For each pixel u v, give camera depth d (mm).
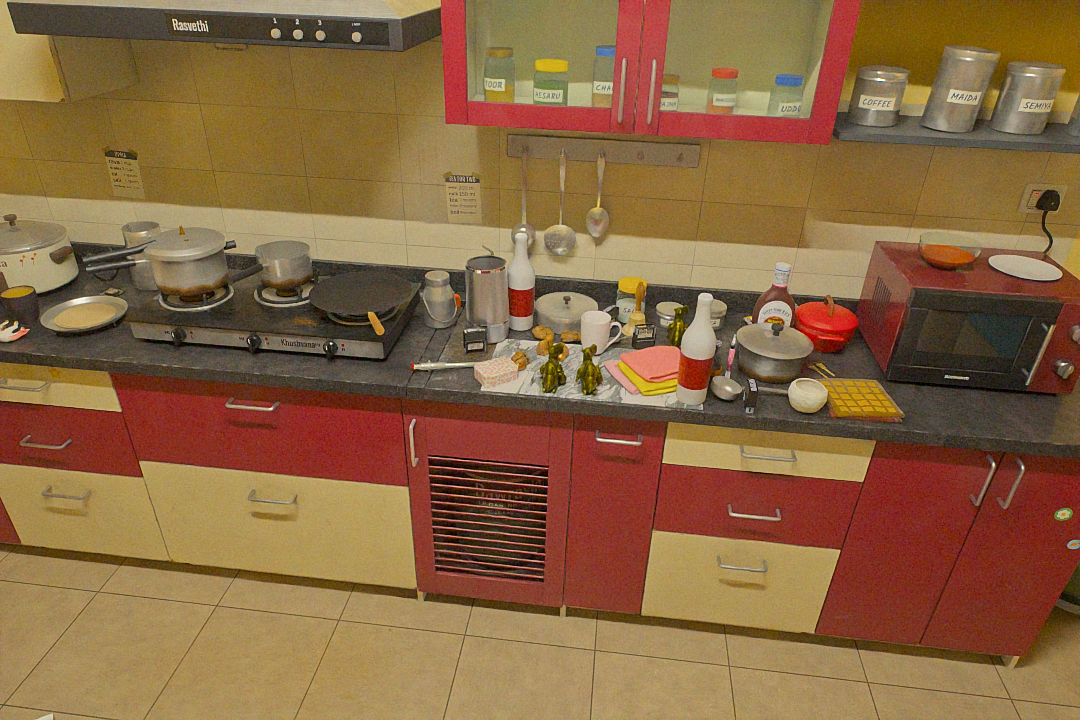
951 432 1716
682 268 2212
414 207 2214
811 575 2032
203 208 2299
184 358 1911
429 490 2040
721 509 1951
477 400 1821
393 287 2042
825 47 1581
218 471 2098
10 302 1986
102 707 1968
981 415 1783
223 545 2255
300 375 1854
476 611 2285
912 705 2043
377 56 2003
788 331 1919
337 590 2342
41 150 2263
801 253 2144
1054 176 1954
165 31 1580
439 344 2016
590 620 2267
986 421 1760
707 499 1939
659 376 1830
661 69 1640
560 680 2080
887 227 2076
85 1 1578
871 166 1997
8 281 2123
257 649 2141
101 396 2006
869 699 2055
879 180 2013
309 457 2029
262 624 2219
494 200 2173
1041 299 1743
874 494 1866
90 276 2341
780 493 1900
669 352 1958
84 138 2226
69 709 1961
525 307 2057
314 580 2375
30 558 2423
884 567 1986
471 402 1826
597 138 2040
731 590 2098
